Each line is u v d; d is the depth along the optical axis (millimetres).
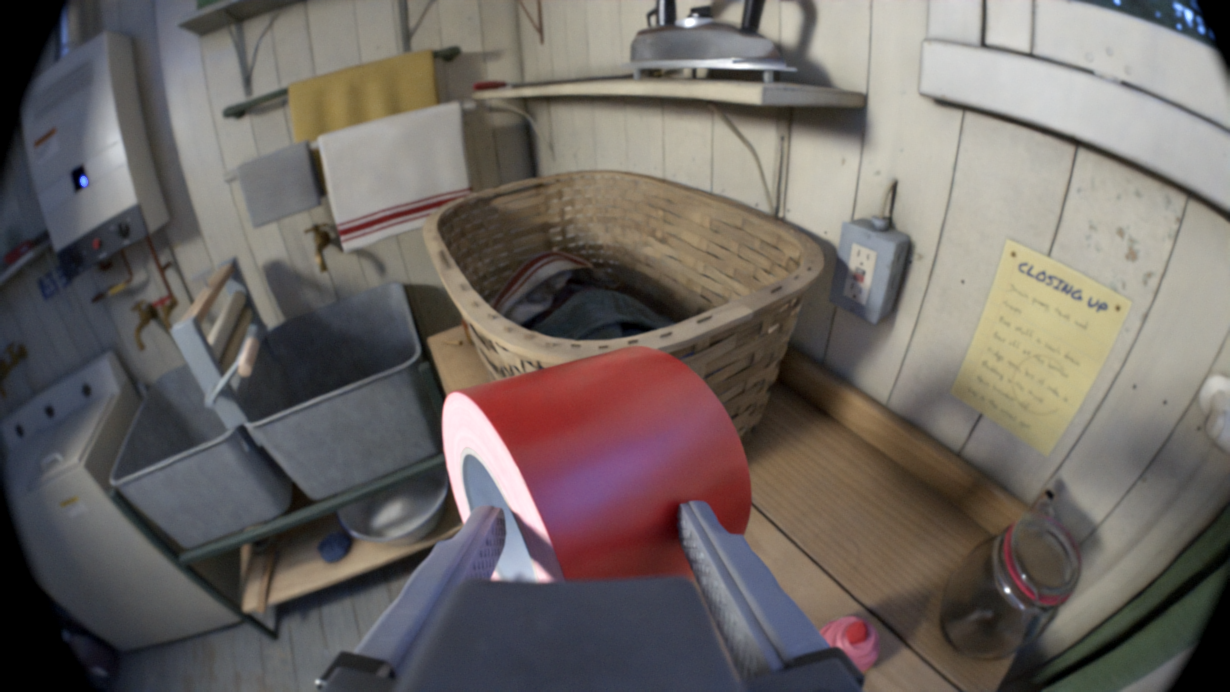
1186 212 147
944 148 353
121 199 539
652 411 176
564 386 177
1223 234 115
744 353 410
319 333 1131
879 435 523
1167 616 119
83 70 324
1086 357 270
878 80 386
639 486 153
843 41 399
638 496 151
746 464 187
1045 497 280
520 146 1311
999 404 373
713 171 677
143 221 603
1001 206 320
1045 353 312
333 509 869
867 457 526
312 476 827
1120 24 135
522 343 332
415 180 976
